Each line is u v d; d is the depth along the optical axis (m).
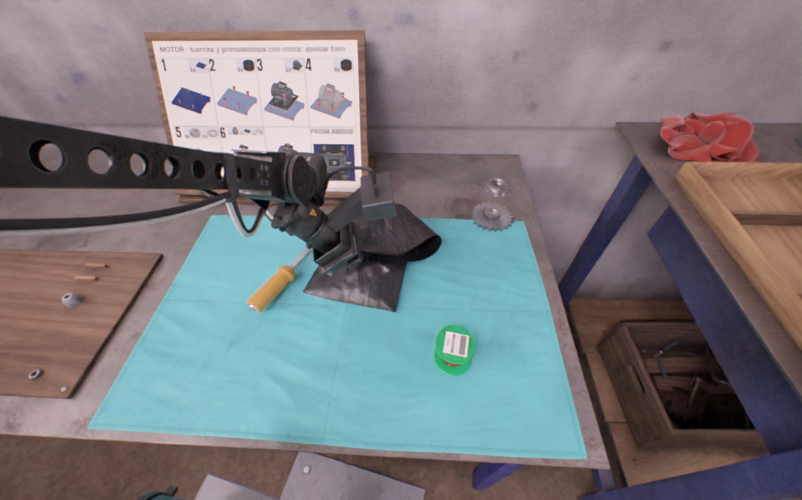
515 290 0.623
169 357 0.555
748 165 0.626
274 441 0.473
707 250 0.547
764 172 0.636
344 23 0.686
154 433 0.483
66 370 0.536
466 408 0.494
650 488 0.727
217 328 0.587
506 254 0.677
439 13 0.664
